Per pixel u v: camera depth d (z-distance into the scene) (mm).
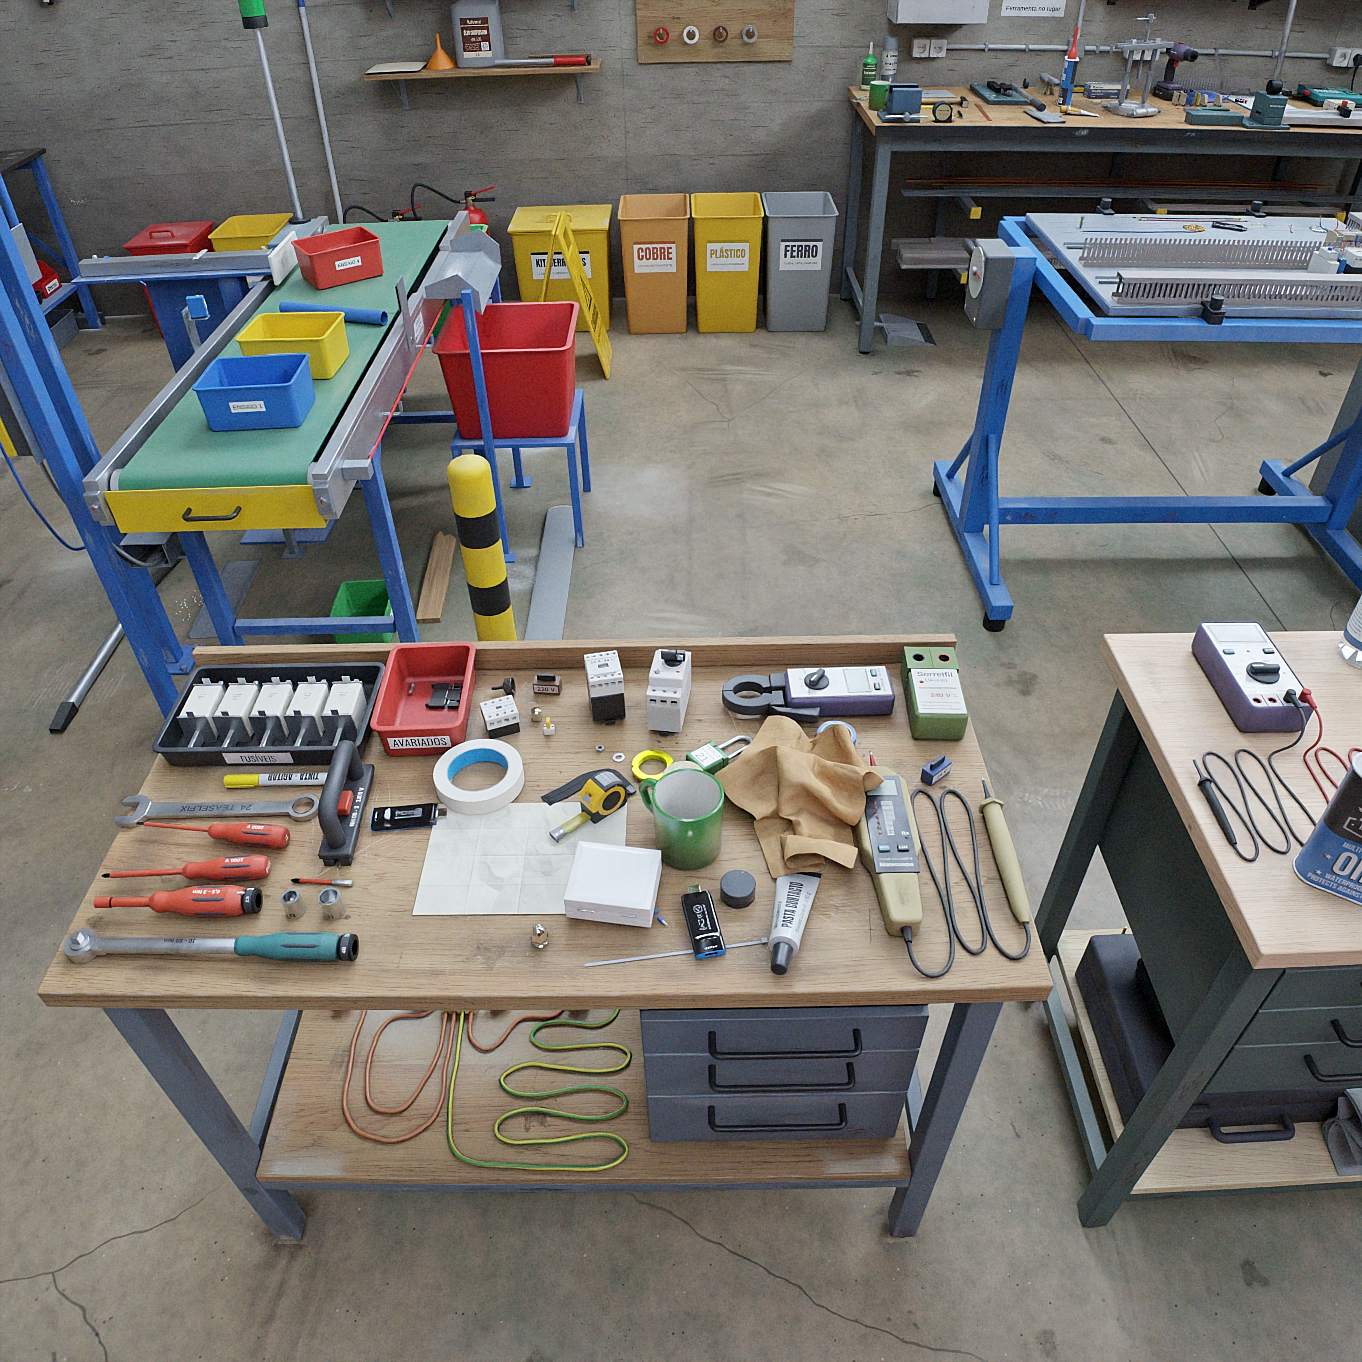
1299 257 2400
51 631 2871
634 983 1068
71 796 2374
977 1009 1138
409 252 2893
